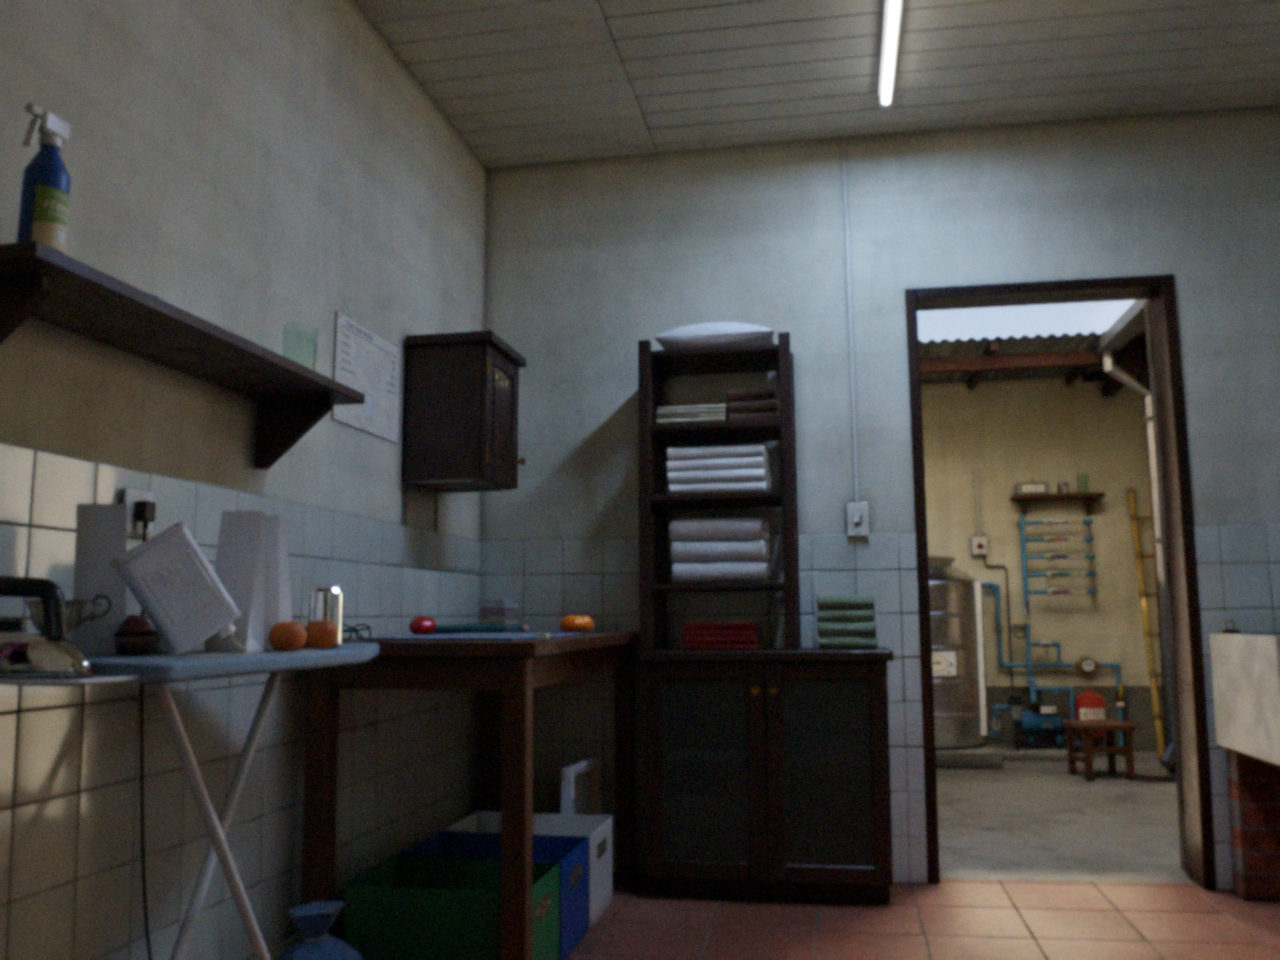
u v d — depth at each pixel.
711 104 3.585
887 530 3.619
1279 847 3.134
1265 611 3.345
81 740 1.781
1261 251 3.499
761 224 3.852
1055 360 6.013
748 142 3.880
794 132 3.798
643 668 3.712
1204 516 3.425
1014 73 3.366
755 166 3.886
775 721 3.275
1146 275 3.563
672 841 3.295
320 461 2.686
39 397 1.715
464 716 3.651
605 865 3.193
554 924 2.607
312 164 2.683
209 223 2.219
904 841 3.466
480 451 3.152
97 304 1.622
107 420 1.882
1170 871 3.515
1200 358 3.493
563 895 2.701
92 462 1.832
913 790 3.483
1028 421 6.945
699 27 3.104
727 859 3.255
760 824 3.242
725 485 3.438
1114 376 5.878
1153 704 6.243
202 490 2.161
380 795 2.956
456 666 2.418
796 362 3.758
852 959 2.690
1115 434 6.827
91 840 1.790
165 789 2.001
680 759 3.324
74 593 1.610
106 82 1.895
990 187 3.707
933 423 7.064
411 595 3.228
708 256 3.874
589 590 3.787
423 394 3.208
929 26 3.094
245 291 2.355
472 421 3.165
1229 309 3.495
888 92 3.362
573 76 3.387
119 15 1.933
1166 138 3.610
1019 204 3.679
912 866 3.451
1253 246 3.506
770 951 2.767
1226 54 3.225
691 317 3.856
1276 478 3.396
